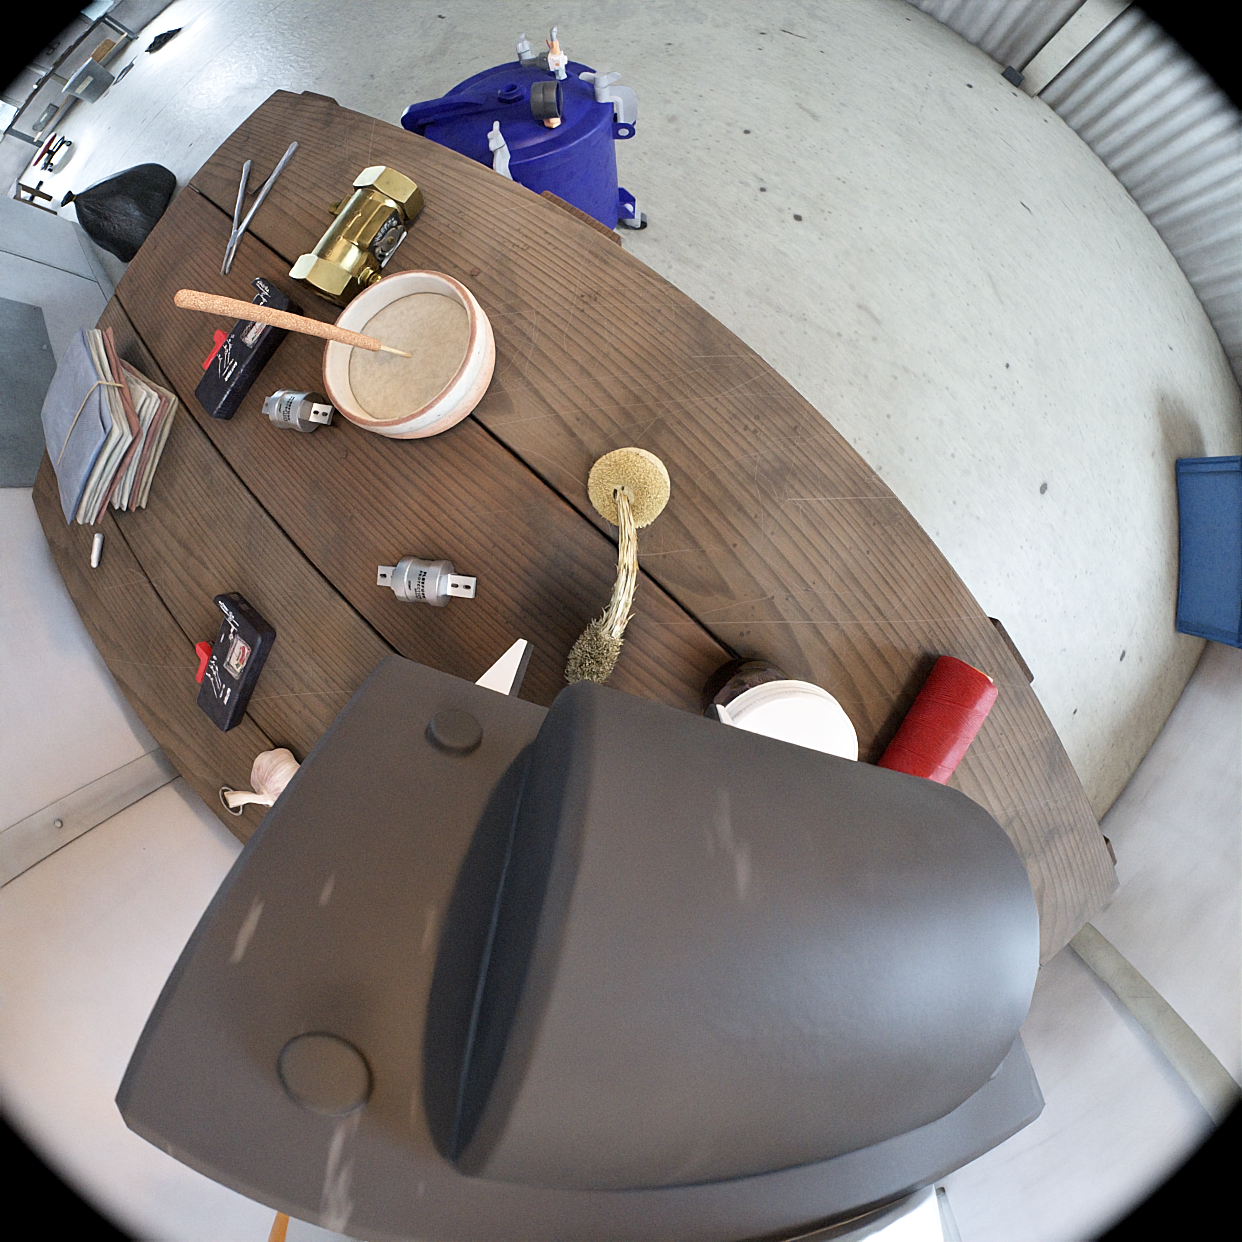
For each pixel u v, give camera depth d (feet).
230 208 0.837
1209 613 2.370
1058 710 3.109
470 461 0.939
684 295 0.865
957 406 2.812
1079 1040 1.635
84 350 0.650
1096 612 2.957
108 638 1.072
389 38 2.308
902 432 2.877
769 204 2.651
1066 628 3.000
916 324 2.735
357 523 0.969
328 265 0.735
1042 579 2.957
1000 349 2.698
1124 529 2.818
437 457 0.940
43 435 1.326
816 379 2.861
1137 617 2.925
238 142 0.784
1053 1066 1.636
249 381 0.908
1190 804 2.201
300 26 2.111
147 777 1.125
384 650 1.010
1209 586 2.357
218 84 2.271
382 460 0.946
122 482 0.866
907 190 2.515
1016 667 0.944
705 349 0.881
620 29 2.310
